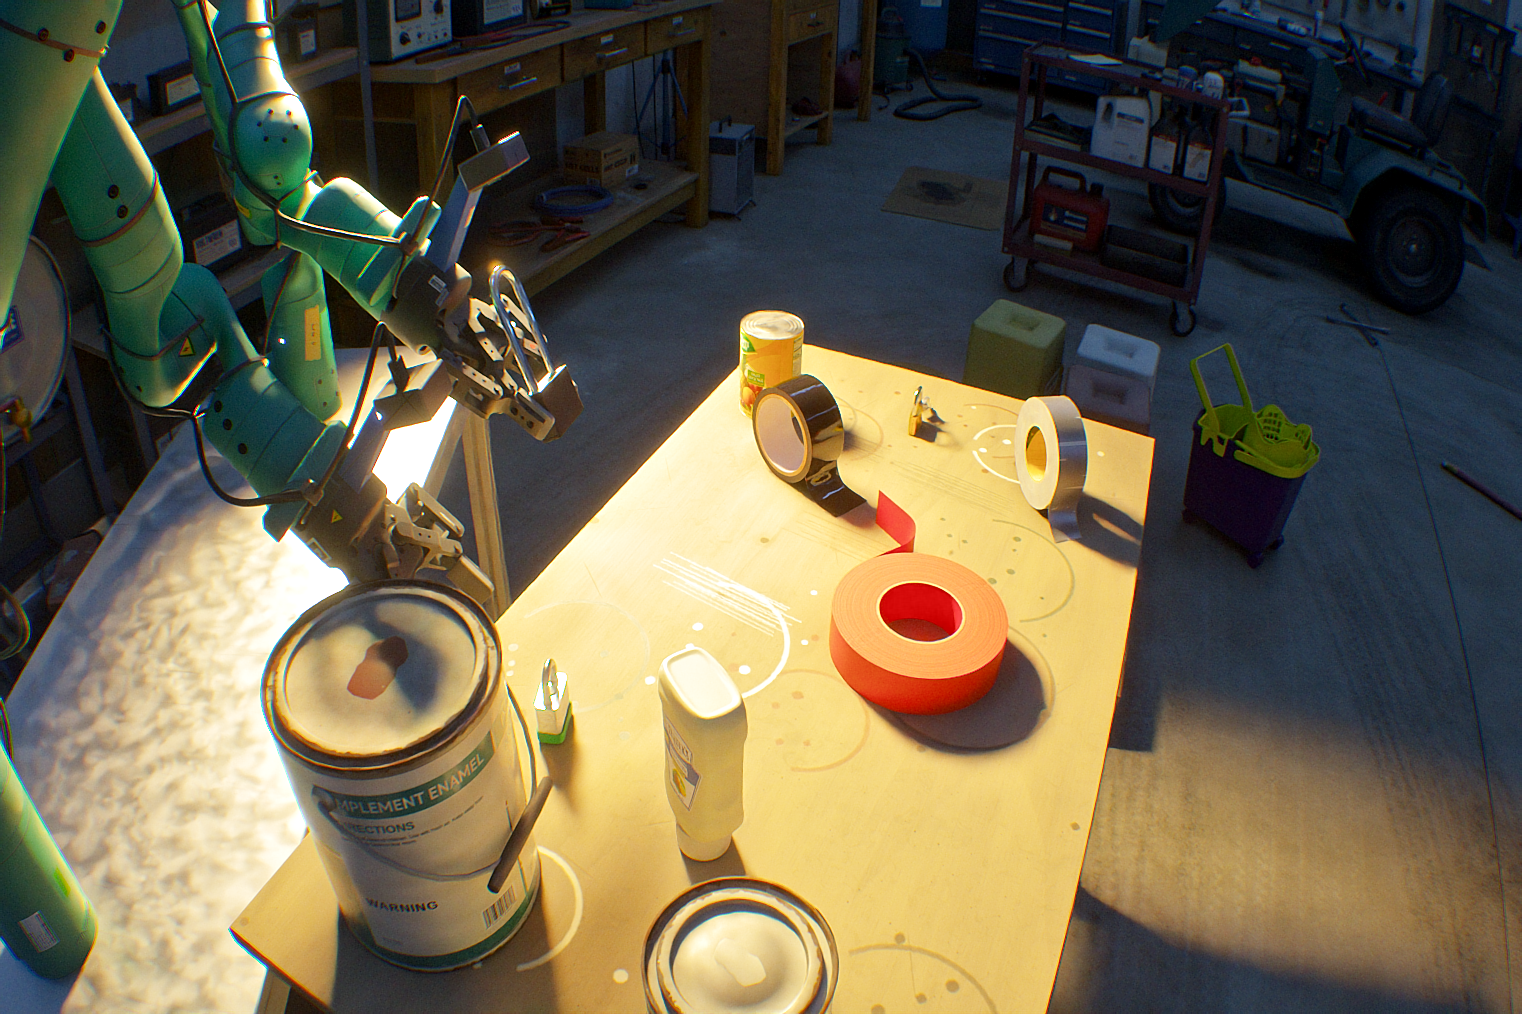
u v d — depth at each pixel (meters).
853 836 0.717
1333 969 1.360
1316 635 2.061
